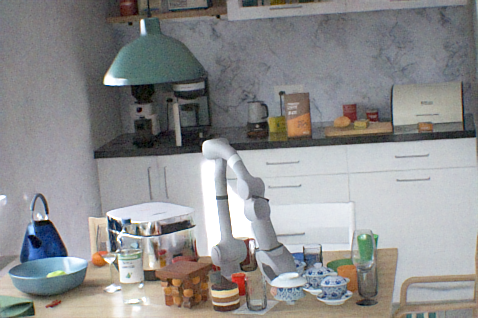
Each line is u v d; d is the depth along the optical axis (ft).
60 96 18.894
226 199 13.337
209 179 20.375
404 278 20.150
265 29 21.680
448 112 20.380
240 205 20.369
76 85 19.758
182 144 20.409
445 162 19.719
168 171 20.461
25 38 17.398
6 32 16.628
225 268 13.386
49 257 14.339
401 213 19.973
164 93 22.131
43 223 14.425
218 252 13.303
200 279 12.688
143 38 12.822
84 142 20.037
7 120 16.508
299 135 20.143
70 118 19.348
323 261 14.029
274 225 15.898
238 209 20.386
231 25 21.761
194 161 20.362
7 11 16.702
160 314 12.418
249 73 21.859
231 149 13.049
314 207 15.775
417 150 19.756
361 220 20.096
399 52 21.383
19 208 16.791
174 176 20.459
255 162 20.205
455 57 21.245
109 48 21.852
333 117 21.761
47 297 13.398
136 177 20.565
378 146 19.844
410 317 19.549
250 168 20.235
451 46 21.223
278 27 21.638
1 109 16.300
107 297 13.220
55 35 18.789
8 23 16.722
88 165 20.192
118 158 20.557
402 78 21.453
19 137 16.950
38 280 13.170
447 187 19.783
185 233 13.794
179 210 13.982
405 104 20.567
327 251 14.483
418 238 20.000
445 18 21.157
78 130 19.742
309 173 20.097
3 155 16.286
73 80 19.609
